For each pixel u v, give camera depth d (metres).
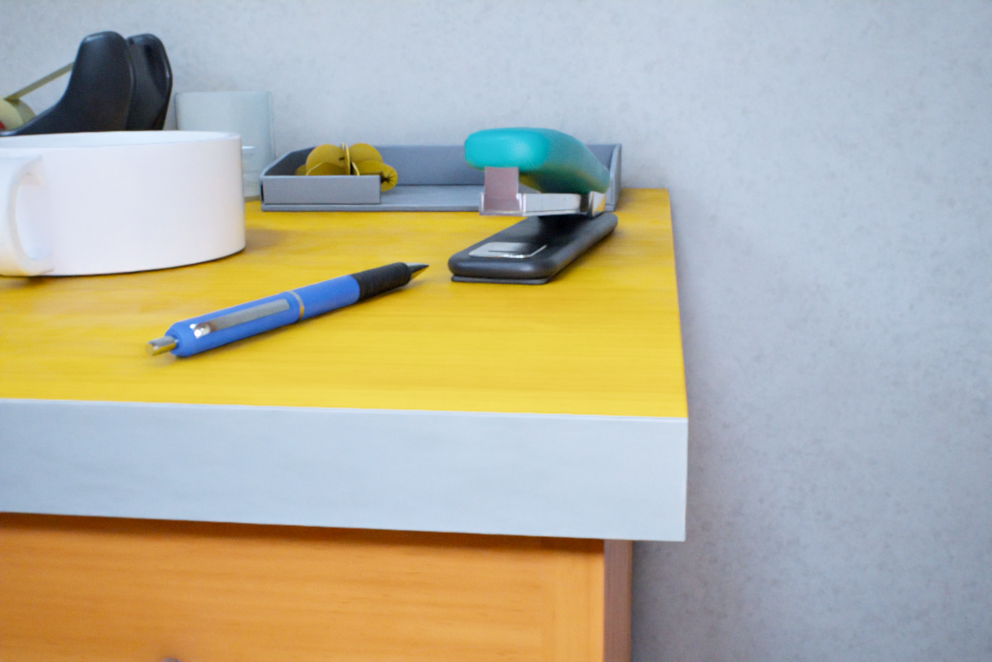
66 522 0.322
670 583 0.791
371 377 0.284
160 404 0.263
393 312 0.361
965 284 0.715
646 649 0.806
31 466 0.271
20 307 0.378
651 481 0.249
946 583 0.762
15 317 0.362
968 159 0.697
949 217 0.707
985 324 0.719
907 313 0.725
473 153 0.408
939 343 0.726
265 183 0.630
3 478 0.273
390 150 0.723
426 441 0.255
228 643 0.323
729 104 0.711
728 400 0.755
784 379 0.746
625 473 0.250
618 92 0.719
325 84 0.745
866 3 0.685
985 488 0.743
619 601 0.464
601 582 0.302
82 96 0.675
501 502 0.256
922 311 0.723
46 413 0.267
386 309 0.365
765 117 0.709
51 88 0.773
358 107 0.745
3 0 0.763
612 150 0.703
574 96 0.723
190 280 0.423
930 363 0.730
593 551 0.300
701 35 0.703
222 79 0.754
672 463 0.248
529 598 0.306
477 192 0.678
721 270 0.735
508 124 0.734
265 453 0.261
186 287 0.409
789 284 0.731
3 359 0.308
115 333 0.337
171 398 0.268
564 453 0.251
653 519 0.251
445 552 0.306
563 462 0.251
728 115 0.712
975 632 0.767
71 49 0.764
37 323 0.353
